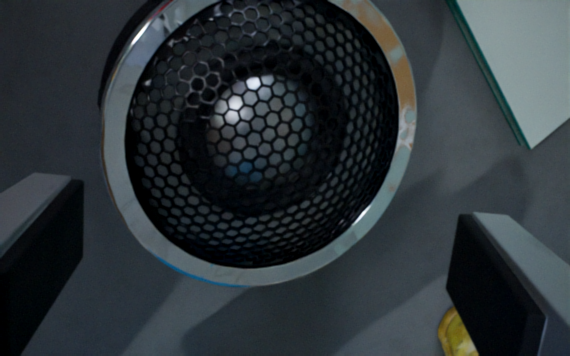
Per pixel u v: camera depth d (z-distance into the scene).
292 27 0.156
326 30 0.159
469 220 0.106
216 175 0.171
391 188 0.184
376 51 0.169
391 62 0.172
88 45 0.183
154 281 0.211
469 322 0.098
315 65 0.157
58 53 0.181
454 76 0.221
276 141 0.168
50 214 0.092
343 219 0.178
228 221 0.163
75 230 0.104
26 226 0.088
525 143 0.232
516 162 0.240
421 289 0.245
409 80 0.175
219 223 0.163
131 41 0.151
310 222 0.170
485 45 0.214
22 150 0.186
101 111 0.154
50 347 0.207
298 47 0.155
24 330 0.084
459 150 0.231
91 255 0.202
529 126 0.230
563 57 0.225
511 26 0.215
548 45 0.222
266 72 0.167
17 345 0.082
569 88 0.230
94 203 0.197
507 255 0.092
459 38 0.217
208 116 0.166
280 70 0.168
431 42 0.215
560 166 0.247
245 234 0.167
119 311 0.211
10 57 0.178
